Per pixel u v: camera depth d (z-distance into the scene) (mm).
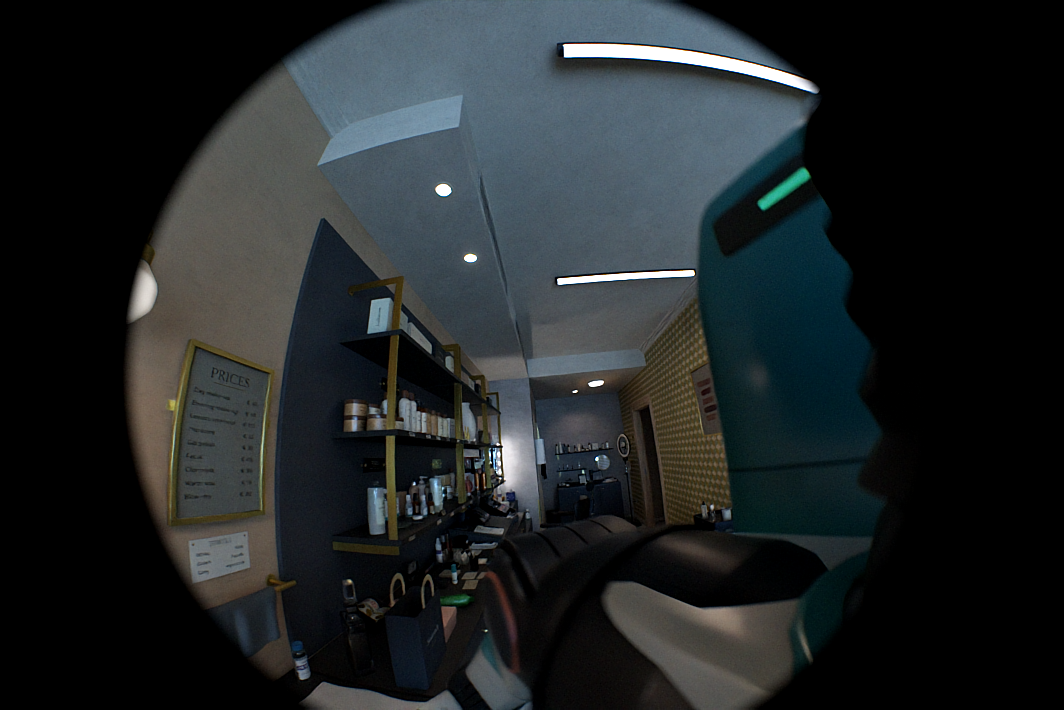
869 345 83
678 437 3339
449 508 1428
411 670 540
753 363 137
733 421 144
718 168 1322
